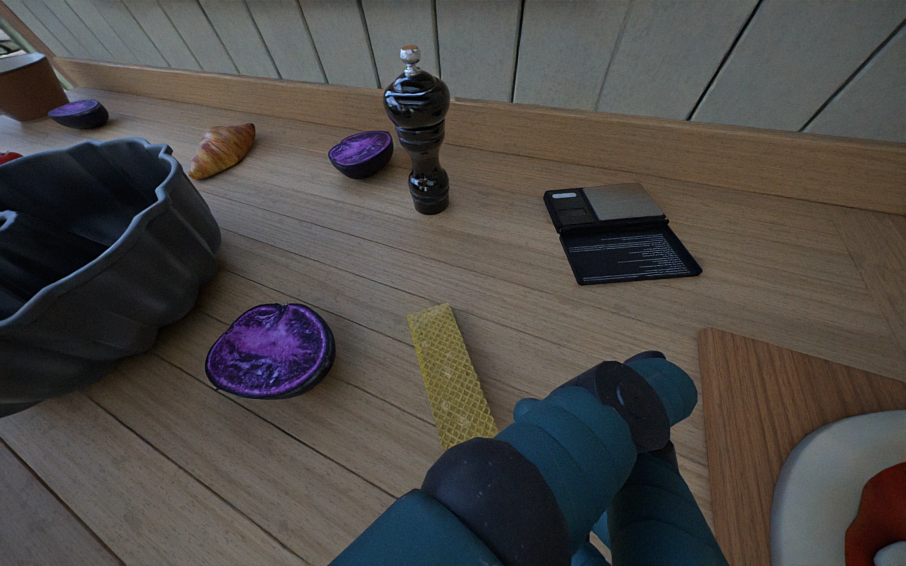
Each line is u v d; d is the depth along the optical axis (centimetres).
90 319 17.9
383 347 22.7
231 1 39.2
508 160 37.5
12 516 17.6
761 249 25.8
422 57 34.8
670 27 24.7
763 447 15.9
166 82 56.1
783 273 24.2
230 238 32.0
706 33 24.1
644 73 27.7
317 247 30.1
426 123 23.0
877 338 20.4
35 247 20.7
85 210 30.2
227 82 49.3
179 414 20.6
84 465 19.1
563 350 21.5
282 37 40.2
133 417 20.8
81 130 54.0
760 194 30.2
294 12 36.8
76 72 66.7
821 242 25.8
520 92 33.4
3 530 17.2
